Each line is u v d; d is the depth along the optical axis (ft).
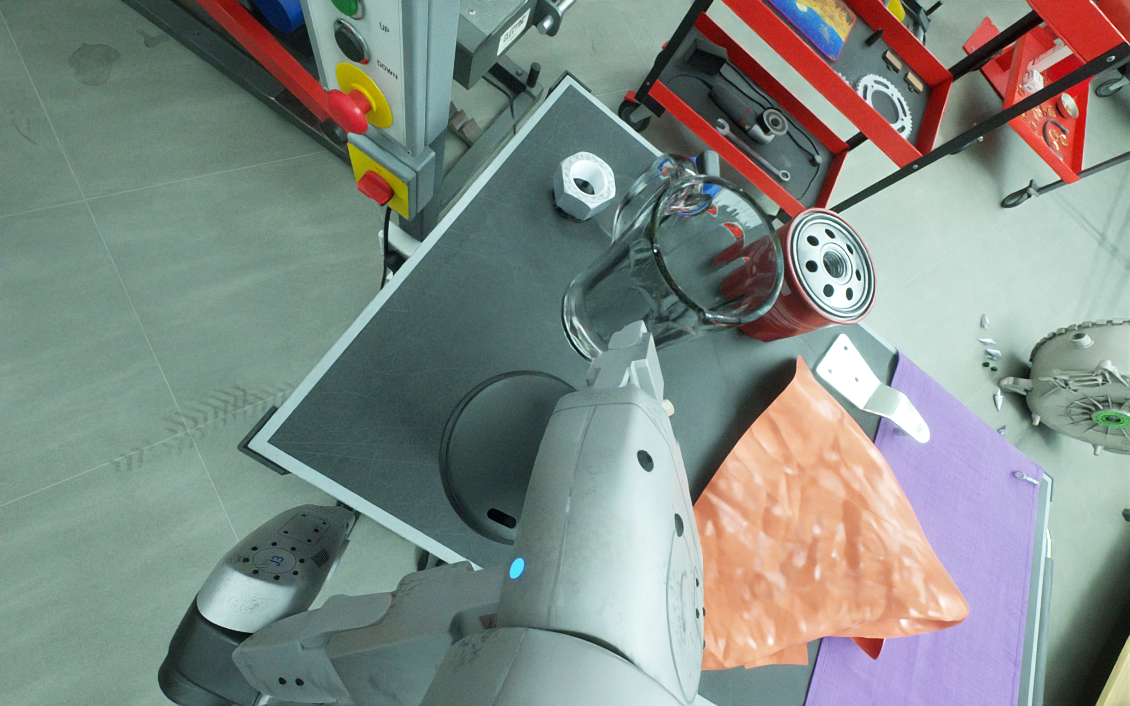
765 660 1.080
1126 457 7.145
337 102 1.181
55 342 2.932
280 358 3.358
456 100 4.366
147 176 3.321
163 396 3.065
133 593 2.796
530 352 1.070
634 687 0.223
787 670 1.119
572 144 1.249
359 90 1.224
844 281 1.089
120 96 3.375
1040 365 6.137
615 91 5.106
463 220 1.085
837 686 1.153
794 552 0.989
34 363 2.873
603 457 0.346
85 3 3.432
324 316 3.527
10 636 2.577
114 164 3.265
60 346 2.936
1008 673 1.371
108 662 2.691
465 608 0.350
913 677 1.243
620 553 0.291
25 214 3.024
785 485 1.081
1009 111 3.084
